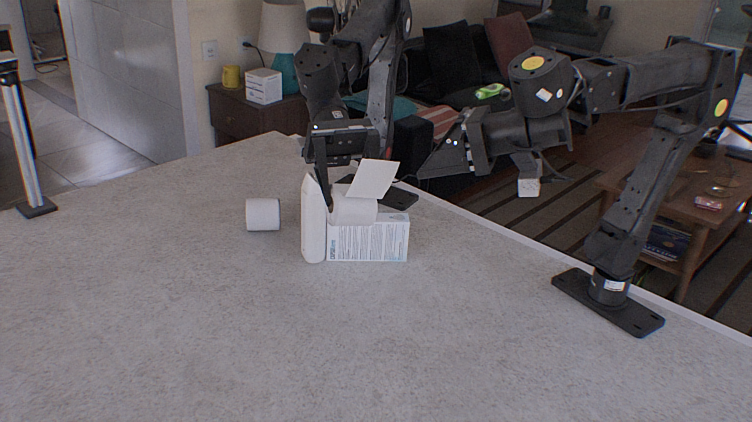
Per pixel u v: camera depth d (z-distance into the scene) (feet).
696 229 8.268
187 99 10.276
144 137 11.971
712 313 8.645
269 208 4.102
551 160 12.919
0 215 4.231
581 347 3.333
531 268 3.967
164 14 10.104
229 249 3.997
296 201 4.592
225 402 2.887
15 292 3.521
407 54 11.985
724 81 3.068
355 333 3.345
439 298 3.648
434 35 11.793
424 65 12.141
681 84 2.995
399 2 3.903
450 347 3.284
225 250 3.985
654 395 3.054
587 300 3.641
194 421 2.783
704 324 3.571
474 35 13.175
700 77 3.028
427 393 2.992
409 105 9.685
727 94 3.132
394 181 4.803
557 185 11.909
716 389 3.111
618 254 3.355
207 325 3.348
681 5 15.376
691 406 3.003
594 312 3.602
